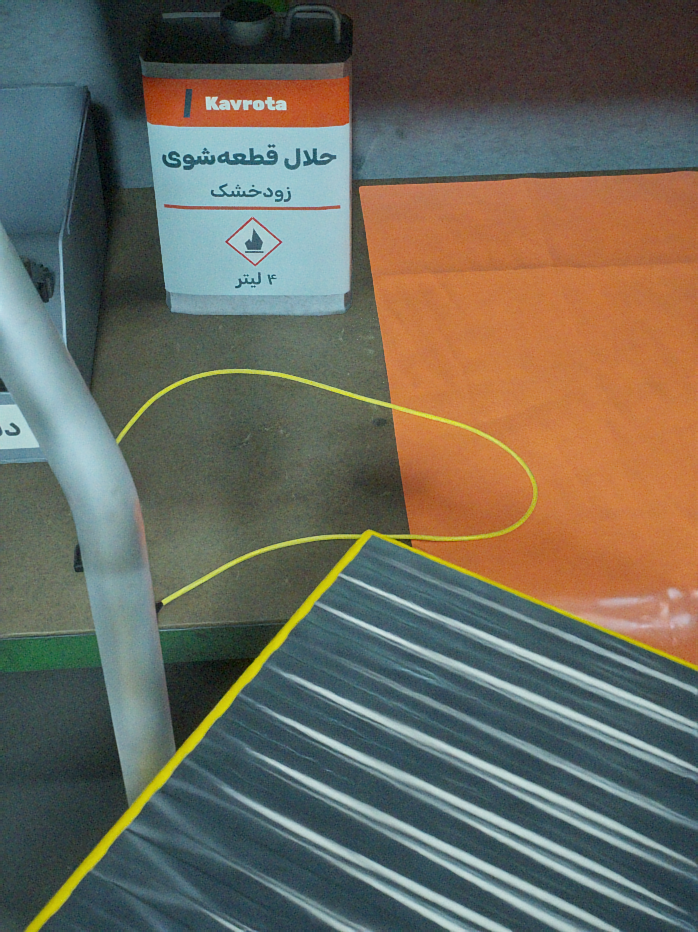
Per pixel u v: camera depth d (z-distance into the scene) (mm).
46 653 934
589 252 1285
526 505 1017
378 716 349
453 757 339
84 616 932
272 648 368
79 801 1077
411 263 1269
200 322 1199
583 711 350
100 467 400
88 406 396
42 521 1004
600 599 943
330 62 1053
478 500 1021
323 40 1092
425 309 1212
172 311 1210
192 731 1129
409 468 1049
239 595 948
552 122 1387
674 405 1109
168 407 1107
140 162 1381
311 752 341
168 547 984
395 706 351
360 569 389
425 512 1011
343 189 1127
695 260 1272
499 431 1083
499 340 1176
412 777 334
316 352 1165
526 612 376
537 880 313
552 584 949
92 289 1173
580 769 336
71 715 1142
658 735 345
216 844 320
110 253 1284
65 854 1040
